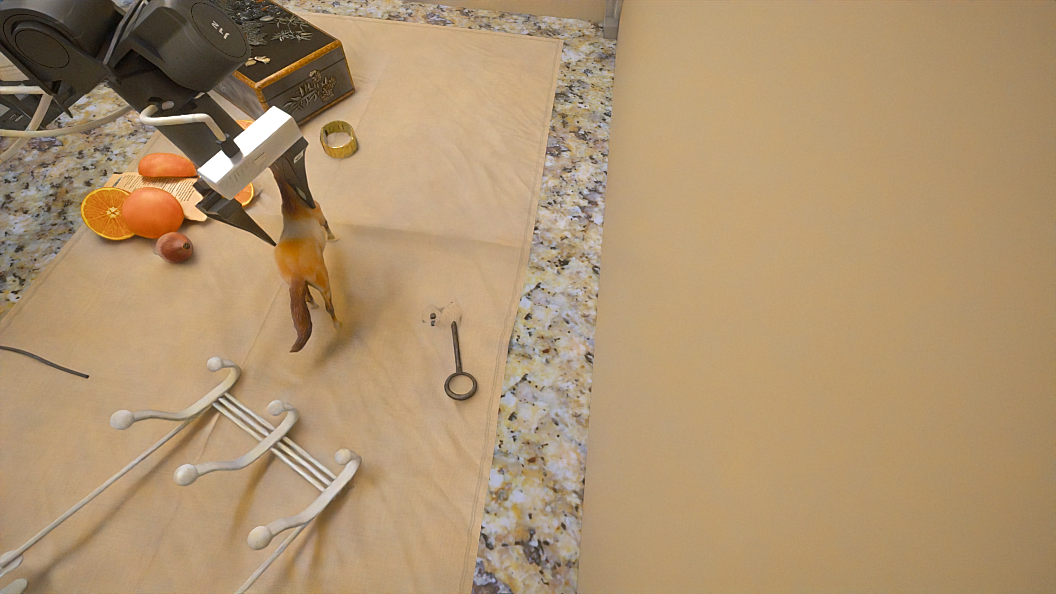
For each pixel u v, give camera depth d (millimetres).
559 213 789
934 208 85
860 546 93
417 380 627
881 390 93
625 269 461
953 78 85
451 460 584
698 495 185
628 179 527
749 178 174
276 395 619
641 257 380
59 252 722
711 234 210
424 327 674
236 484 563
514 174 830
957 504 73
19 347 643
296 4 1079
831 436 107
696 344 211
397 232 743
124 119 874
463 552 534
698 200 237
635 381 340
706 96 248
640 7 635
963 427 74
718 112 223
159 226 713
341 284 705
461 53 1003
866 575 91
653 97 424
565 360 656
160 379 626
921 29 95
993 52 77
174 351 646
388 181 814
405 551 533
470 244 738
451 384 632
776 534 124
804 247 129
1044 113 68
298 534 524
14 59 410
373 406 615
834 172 119
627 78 688
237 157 445
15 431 587
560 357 658
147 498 553
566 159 854
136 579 513
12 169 804
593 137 885
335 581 517
